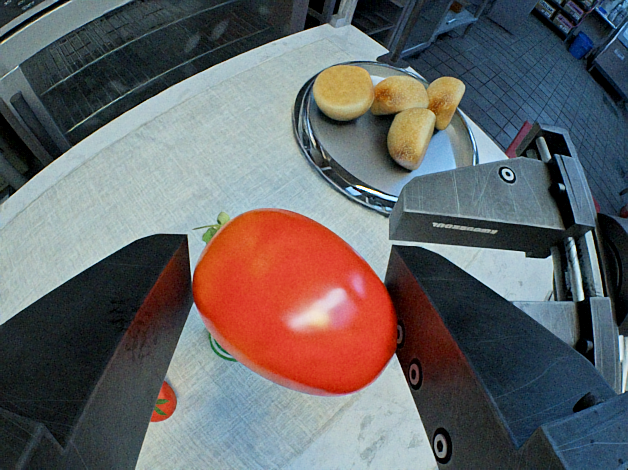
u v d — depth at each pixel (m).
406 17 1.185
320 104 0.508
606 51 2.380
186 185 0.468
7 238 0.383
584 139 2.019
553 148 0.126
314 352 0.076
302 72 0.598
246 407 0.372
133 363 0.054
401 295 0.087
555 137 0.121
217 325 0.083
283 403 0.381
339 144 0.532
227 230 0.092
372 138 0.549
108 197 0.440
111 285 0.064
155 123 0.502
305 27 1.056
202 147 0.497
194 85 0.547
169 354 0.076
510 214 0.102
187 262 0.093
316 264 0.081
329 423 0.379
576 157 0.112
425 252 0.094
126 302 0.059
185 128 0.506
